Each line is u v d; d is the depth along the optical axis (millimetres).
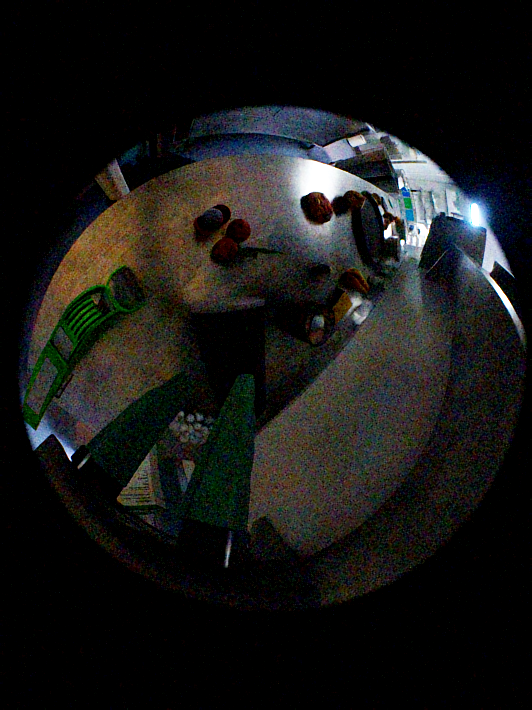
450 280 221
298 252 227
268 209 148
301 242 217
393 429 210
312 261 256
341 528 114
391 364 301
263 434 350
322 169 106
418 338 290
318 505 176
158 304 144
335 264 299
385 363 314
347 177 133
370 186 173
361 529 87
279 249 204
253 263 196
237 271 189
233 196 109
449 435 80
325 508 165
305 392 382
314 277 282
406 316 359
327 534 114
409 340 307
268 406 381
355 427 262
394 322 374
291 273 245
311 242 228
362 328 429
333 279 322
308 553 86
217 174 69
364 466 195
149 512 58
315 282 292
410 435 177
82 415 83
